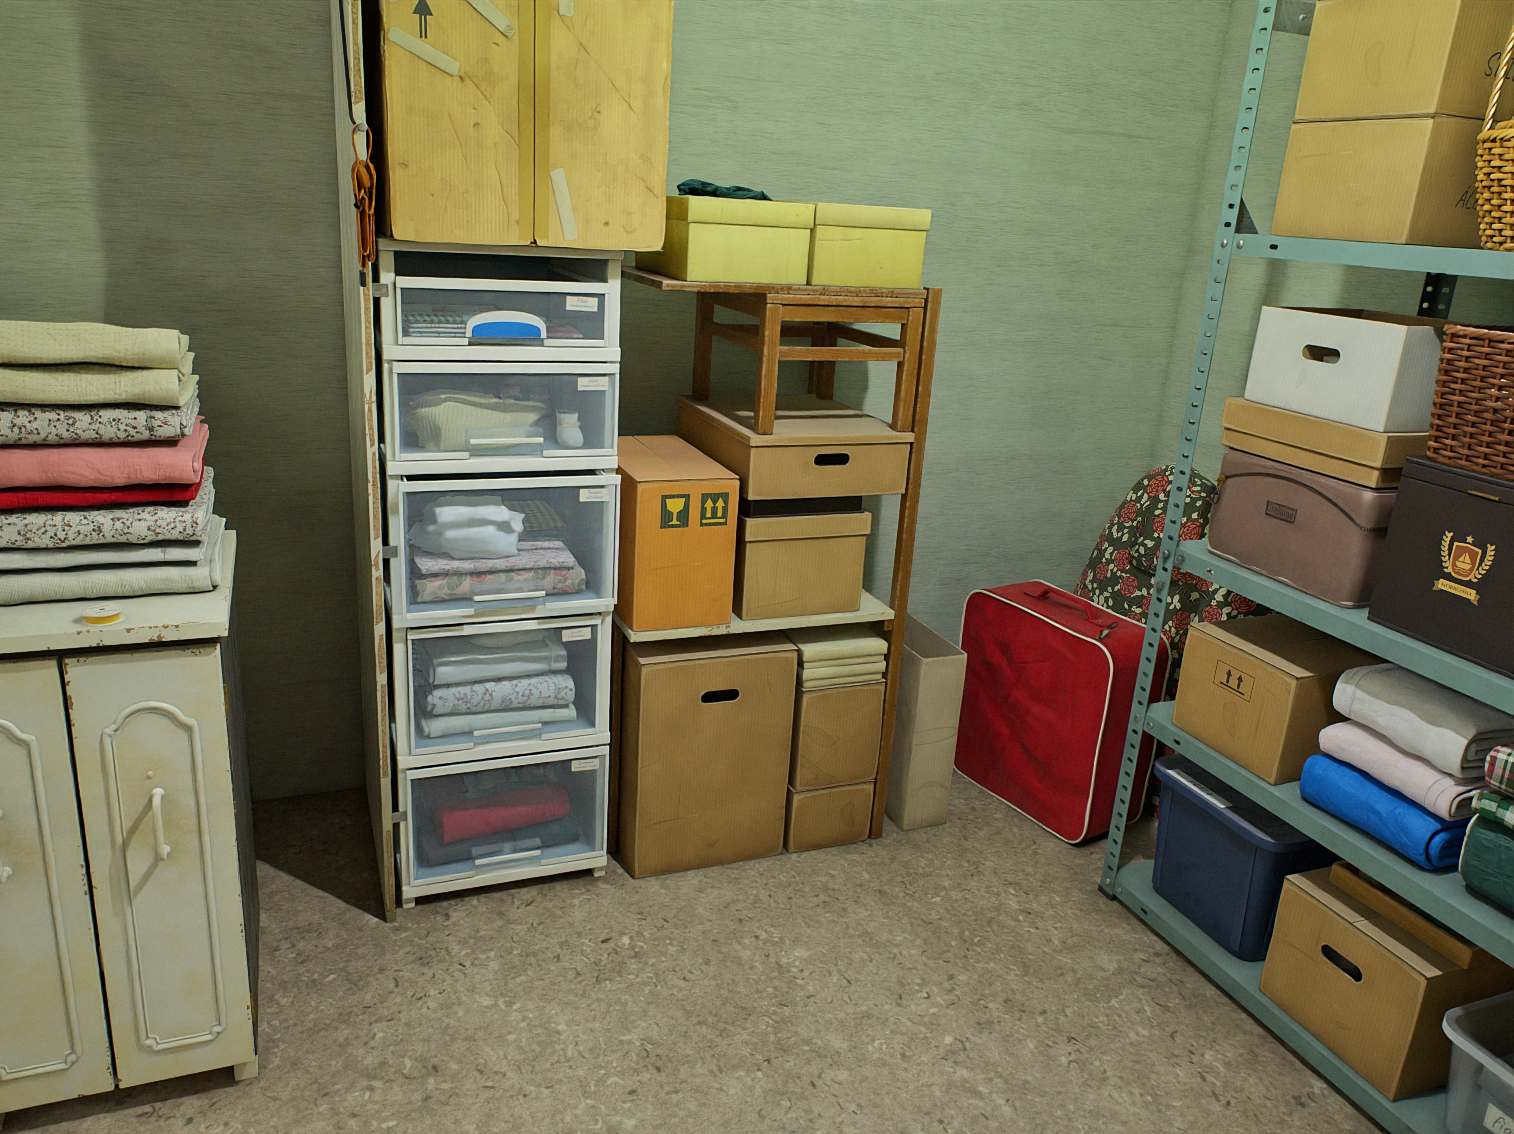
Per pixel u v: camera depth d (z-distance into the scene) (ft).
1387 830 5.980
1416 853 5.833
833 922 7.548
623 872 7.949
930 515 10.061
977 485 10.153
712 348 8.816
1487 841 5.511
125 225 7.107
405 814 7.186
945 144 9.028
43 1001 5.328
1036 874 8.251
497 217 6.102
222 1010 5.667
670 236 6.937
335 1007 6.486
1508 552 5.340
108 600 5.212
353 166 5.697
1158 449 10.738
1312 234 6.208
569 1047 6.300
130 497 5.147
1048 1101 6.138
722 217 6.677
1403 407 5.930
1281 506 6.558
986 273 9.526
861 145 8.767
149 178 7.079
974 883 8.091
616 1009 6.616
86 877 5.241
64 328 4.901
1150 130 9.702
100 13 6.733
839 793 8.297
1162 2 9.370
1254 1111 6.162
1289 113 9.138
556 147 6.110
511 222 6.136
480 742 7.290
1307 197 6.222
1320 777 6.355
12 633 4.788
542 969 6.912
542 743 7.366
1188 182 10.011
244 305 7.496
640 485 7.010
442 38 5.745
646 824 7.761
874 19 8.503
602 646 7.352
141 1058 5.597
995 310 9.669
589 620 7.218
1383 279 8.446
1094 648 8.230
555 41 5.951
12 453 4.904
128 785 5.172
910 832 8.699
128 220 7.105
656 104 6.234
